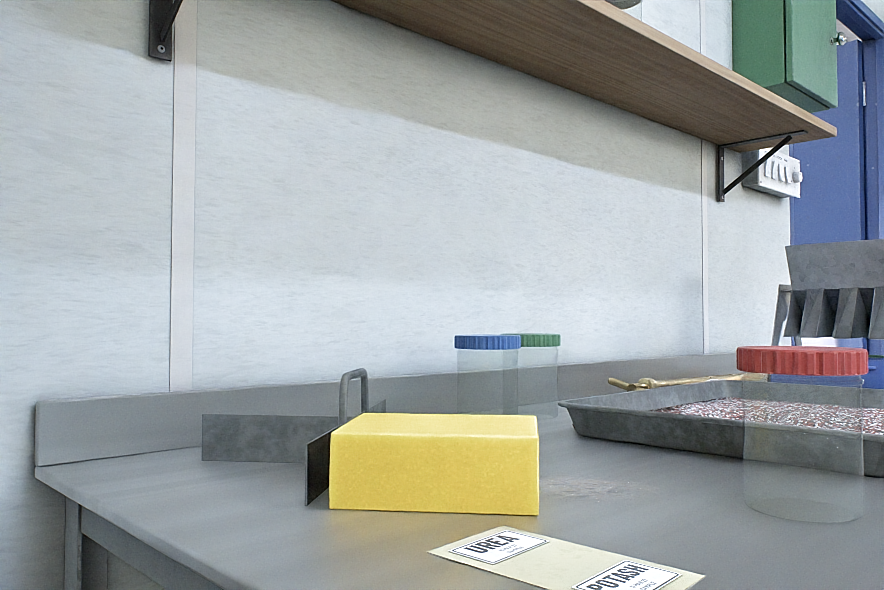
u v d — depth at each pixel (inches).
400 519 19.13
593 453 28.61
